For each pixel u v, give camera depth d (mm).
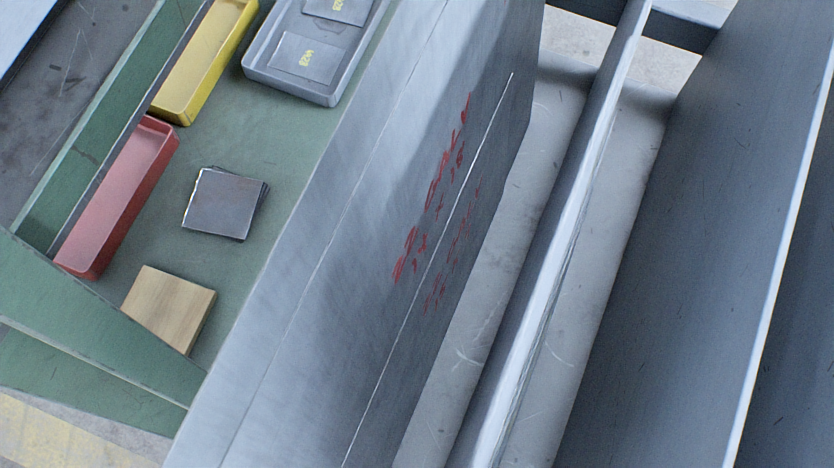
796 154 371
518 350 229
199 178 1194
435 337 715
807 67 410
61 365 620
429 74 388
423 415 746
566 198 400
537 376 760
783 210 358
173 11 505
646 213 761
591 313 783
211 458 285
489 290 793
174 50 525
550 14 1591
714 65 705
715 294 414
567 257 459
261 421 323
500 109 627
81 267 1157
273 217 1190
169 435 933
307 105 1263
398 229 438
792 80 428
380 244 411
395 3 1337
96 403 708
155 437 1281
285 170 1219
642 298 612
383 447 646
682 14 768
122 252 1169
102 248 1123
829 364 467
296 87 1234
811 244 570
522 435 739
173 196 1203
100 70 519
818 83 380
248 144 1236
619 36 584
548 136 858
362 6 1325
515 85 672
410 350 610
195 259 1165
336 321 380
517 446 735
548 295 369
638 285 651
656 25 792
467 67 464
